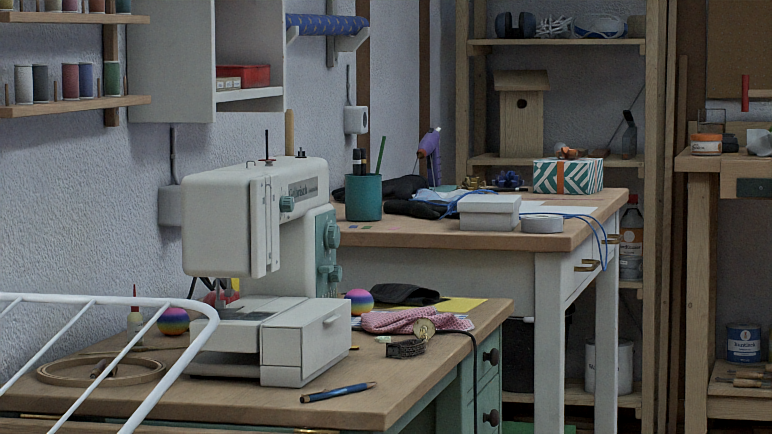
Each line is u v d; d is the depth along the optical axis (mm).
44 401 2231
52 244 2495
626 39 4922
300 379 2262
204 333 1463
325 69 3879
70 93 2424
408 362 2442
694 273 4768
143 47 2736
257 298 2496
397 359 2465
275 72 3083
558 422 3095
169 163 2945
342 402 2177
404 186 3706
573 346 5398
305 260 2505
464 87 5051
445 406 2699
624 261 5026
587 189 3818
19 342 2397
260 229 2265
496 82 5108
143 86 2743
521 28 5050
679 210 5156
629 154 5037
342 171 4039
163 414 2192
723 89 5177
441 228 3172
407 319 2659
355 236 3136
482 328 2742
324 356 2355
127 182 2765
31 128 2420
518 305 3103
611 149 5303
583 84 5303
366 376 2343
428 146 3913
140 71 2742
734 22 5148
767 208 5205
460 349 2569
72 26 2547
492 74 5364
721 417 4809
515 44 5002
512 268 3098
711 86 5185
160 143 2902
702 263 4760
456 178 5085
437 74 5044
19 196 2388
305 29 3449
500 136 5129
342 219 3337
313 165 2532
